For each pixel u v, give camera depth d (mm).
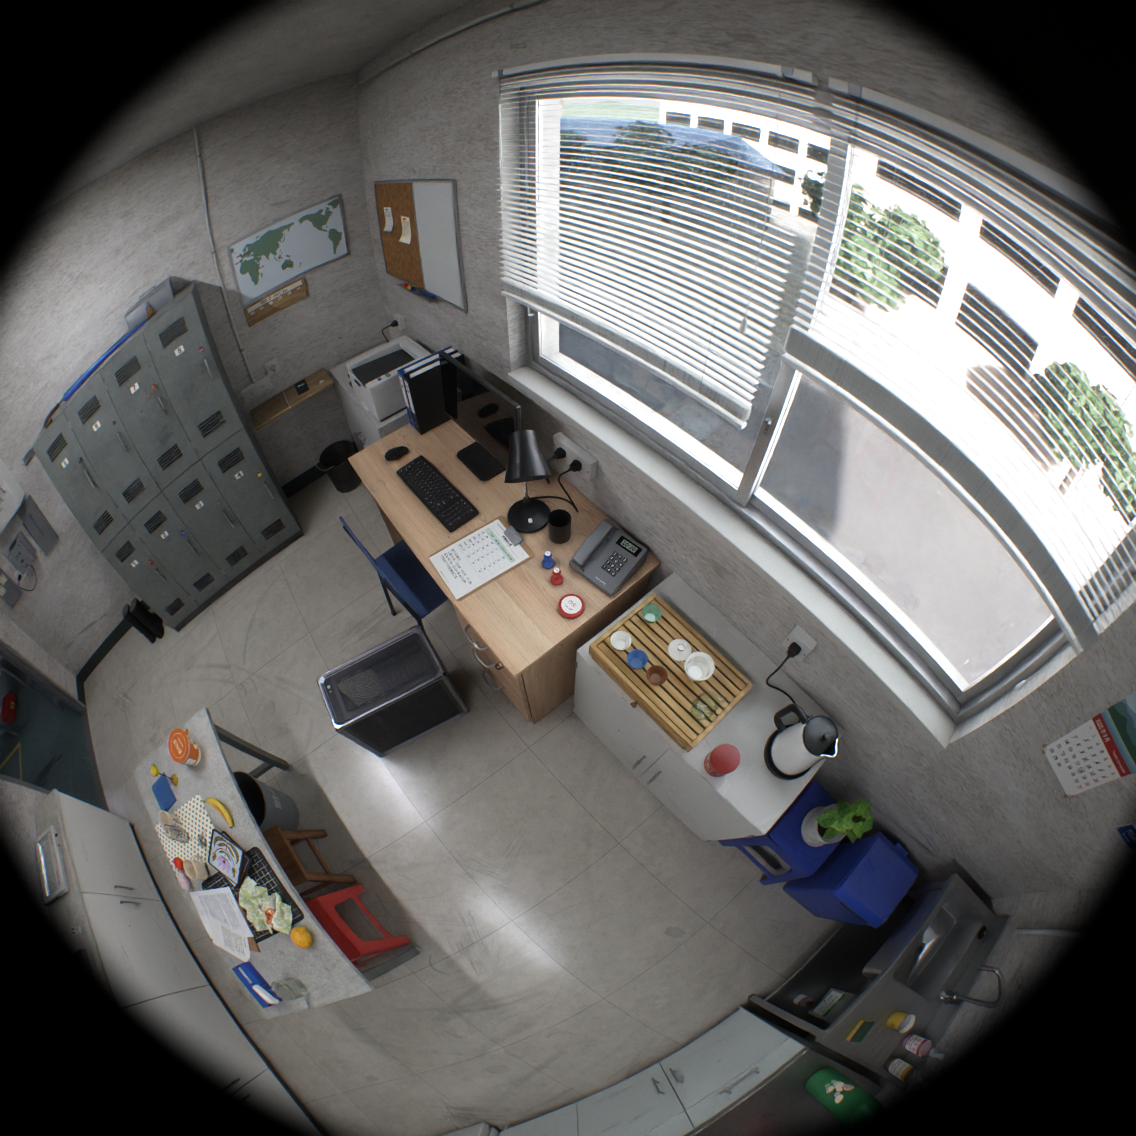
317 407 2586
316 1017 928
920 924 738
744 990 1209
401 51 750
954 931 712
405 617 2361
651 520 1585
